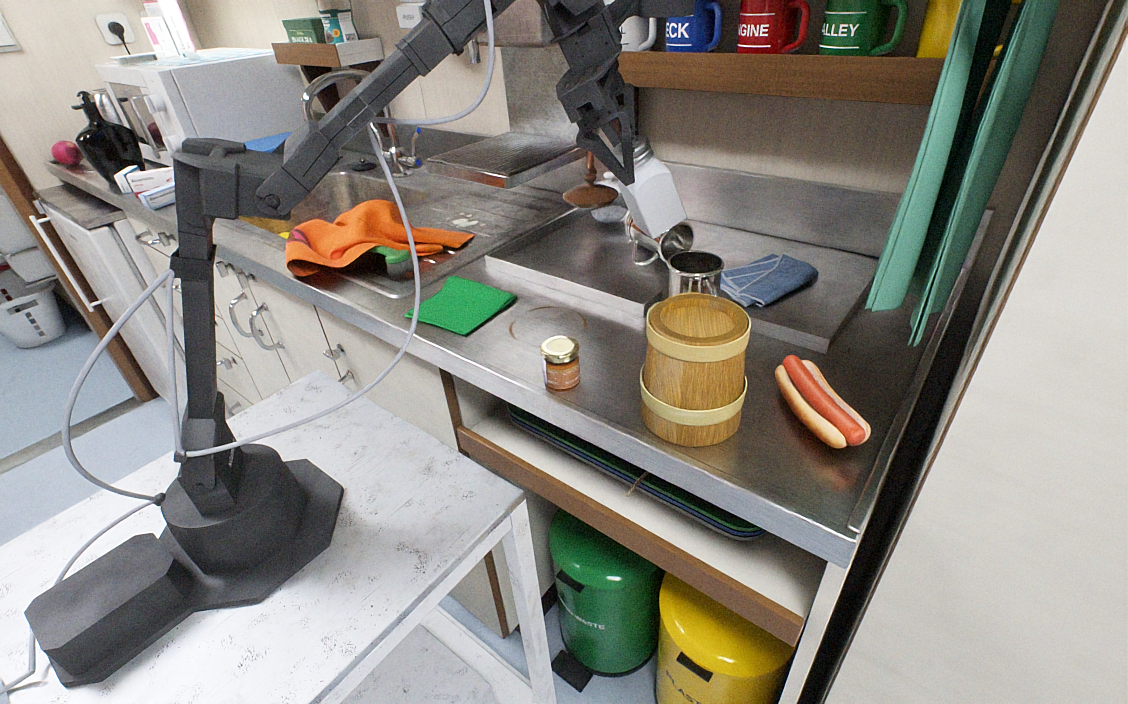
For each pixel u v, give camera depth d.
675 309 0.563
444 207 1.201
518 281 0.881
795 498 0.496
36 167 1.738
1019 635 0.482
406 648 0.989
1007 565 0.458
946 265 0.486
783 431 0.567
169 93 1.343
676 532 0.710
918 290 0.541
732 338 0.497
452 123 1.362
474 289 0.836
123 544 0.588
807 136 0.873
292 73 1.544
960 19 0.361
